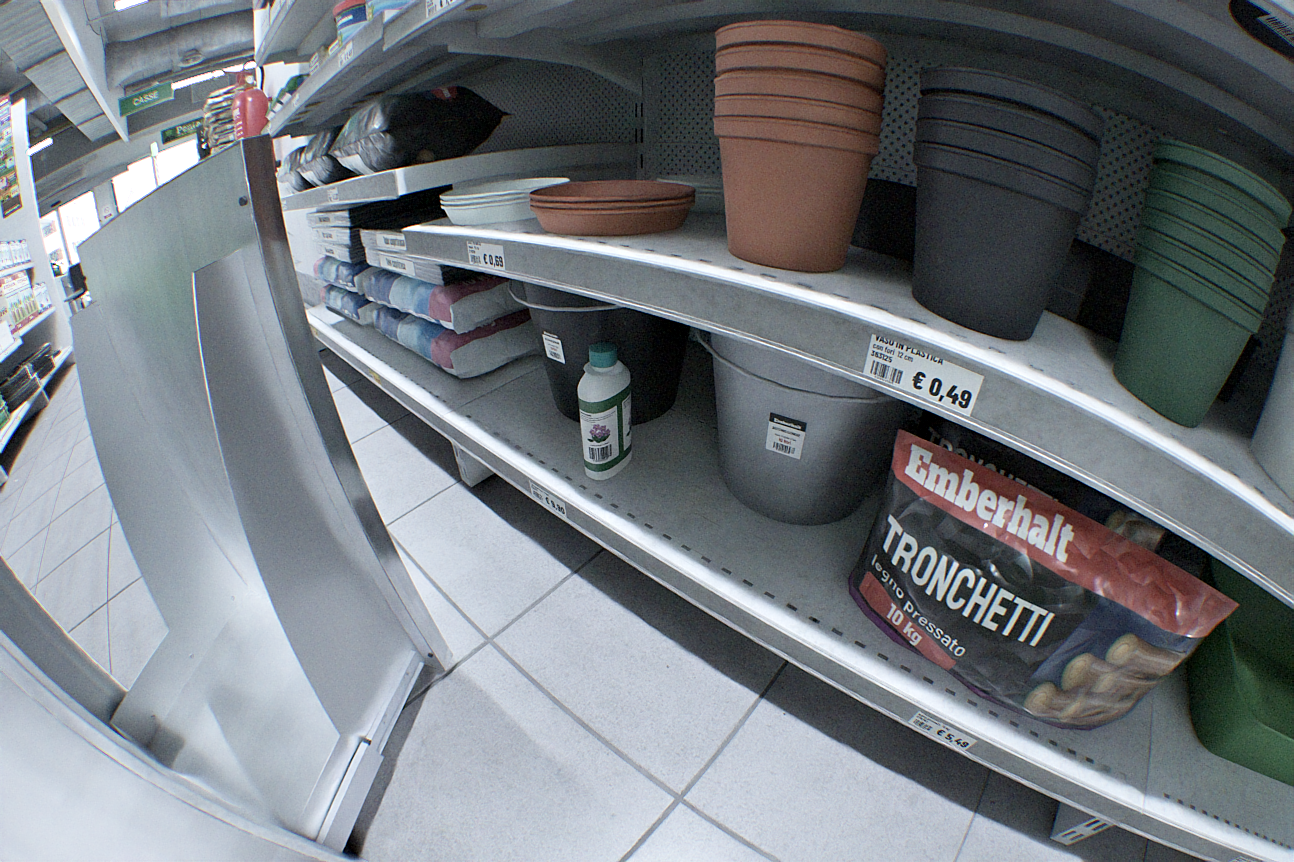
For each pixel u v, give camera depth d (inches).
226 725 14.73
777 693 20.14
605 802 16.20
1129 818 8.31
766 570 18.60
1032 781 11.20
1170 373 6.37
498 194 17.73
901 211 13.81
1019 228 7.39
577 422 26.92
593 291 14.36
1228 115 4.75
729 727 18.90
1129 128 11.03
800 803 15.87
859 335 9.80
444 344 29.92
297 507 11.94
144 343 11.09
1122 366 7.83
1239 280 4.08
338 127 25.41
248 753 14.00
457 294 28.07
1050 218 6.96
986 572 12.08
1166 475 6.00
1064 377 7.90
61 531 24.03
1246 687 9.18
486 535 28.03
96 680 10.50
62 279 130.30
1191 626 7.88
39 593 17.96
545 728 18.78
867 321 9.42
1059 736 11.34
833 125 9.13
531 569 26.06
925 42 15.43
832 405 15.69
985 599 12.03
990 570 12.01
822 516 19.95
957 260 8.81
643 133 29.12
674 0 15.91
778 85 8.80
